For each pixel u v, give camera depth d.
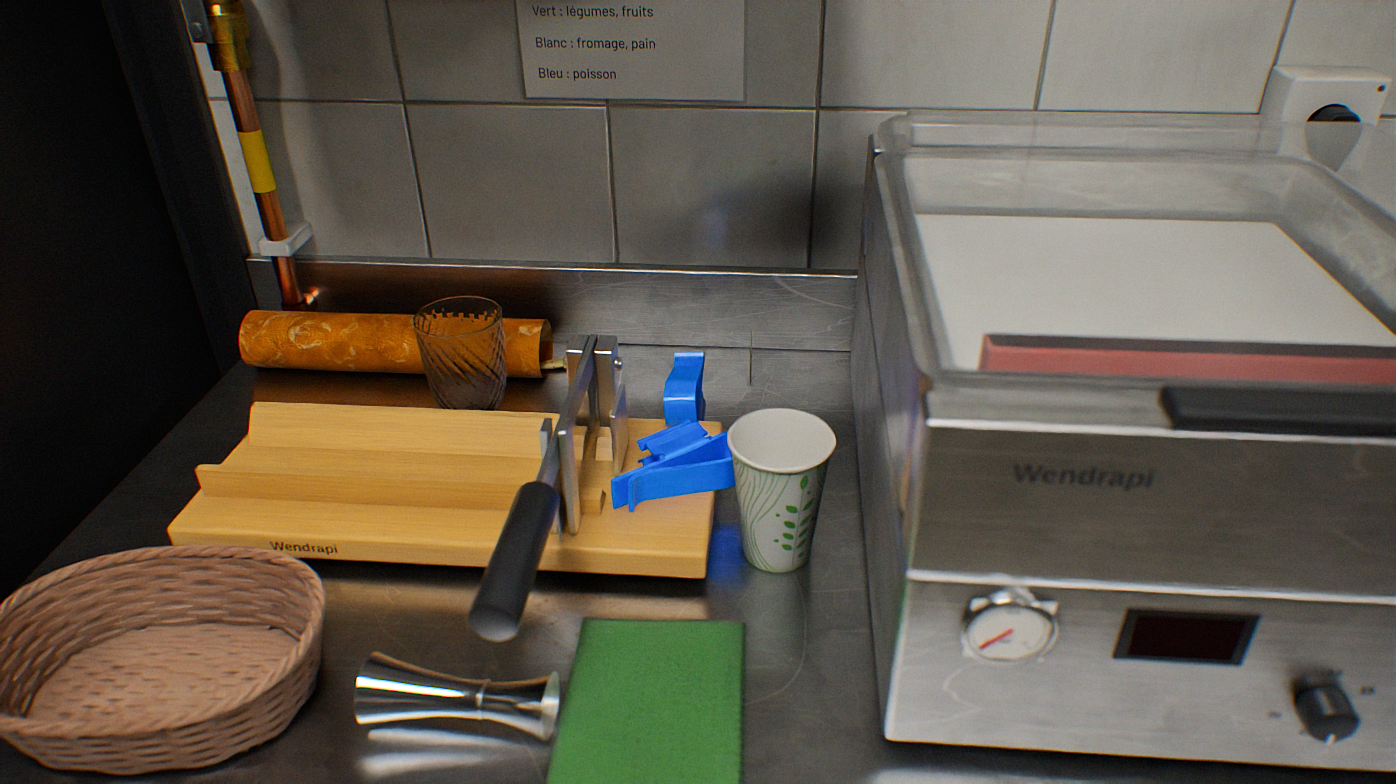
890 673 0.567
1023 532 0.497
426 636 0.692
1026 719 0.571
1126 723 0.566
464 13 0.897
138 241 1.002
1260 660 0.531
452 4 0.894
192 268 1.065
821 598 0.721
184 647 0.677
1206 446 0.461
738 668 0.660
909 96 0.904
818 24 0.876
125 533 0.791
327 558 0.745
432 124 0.957
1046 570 0.509
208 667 0.662
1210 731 0.564
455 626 0.700
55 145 0.884
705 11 0.875
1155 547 0.495
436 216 1.009
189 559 0.680
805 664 0.667
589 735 0.613
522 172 0.976
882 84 0.900
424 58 0.923
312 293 1.050
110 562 0.672
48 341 0.884
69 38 0.896
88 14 0.919
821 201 0.966
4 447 0.838
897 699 0.572
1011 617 0.526
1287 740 0.562
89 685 0.649
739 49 0.890
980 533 0.500
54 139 0.882
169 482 0.848
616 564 0.722
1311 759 0.569
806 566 0.750
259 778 0.593
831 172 0.949
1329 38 0.847
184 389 1.089
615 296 1.021
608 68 0.910
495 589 0.553
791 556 0.735
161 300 1.043
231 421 0.930
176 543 0.749
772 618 0.704
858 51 0.886
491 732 0.621
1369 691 0.536
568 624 0.700
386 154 0.978
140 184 1.002
